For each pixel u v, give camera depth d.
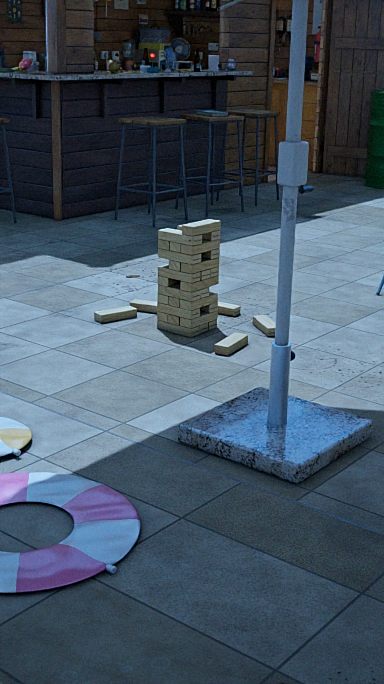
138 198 7.589
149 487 2.902
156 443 3.215
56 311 4.695
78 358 4.029
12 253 5.889
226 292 5.117
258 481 2.959
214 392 3.685
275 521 2.717
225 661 2.100
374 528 2.690
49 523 2.674
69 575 2.384
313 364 4.028
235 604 2.314
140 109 7.376
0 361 3.969
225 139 7.709
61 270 5.499
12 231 6.531
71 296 4.966
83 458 3.088
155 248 6.118
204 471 3.018
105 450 3.151
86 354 4.082
